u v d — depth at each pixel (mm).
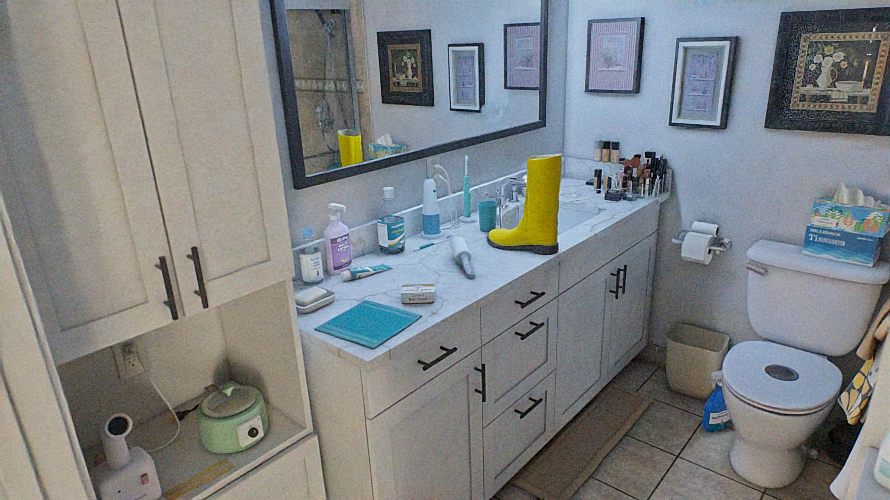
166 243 1093
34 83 894
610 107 2720
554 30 2662
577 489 2147
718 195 2513
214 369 1660
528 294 1922
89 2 922
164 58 1031
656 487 2159
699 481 2178
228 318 1604
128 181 1019
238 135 1167
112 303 1047
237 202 1195
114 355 1435
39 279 946
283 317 1397
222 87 1122
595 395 2714
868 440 885
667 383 2785
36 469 785
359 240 1972
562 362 2225
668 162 2615
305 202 1798
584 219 2501
